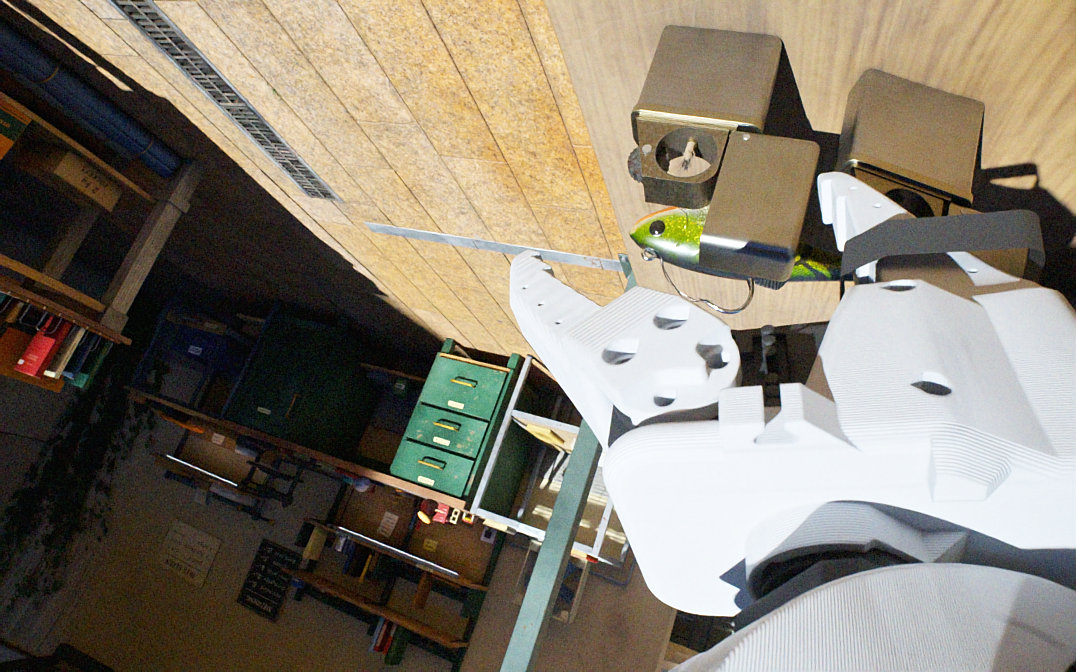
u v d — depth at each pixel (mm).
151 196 2369
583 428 1838
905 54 180
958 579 70
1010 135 194
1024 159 201
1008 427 71
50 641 4439
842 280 124
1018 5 162
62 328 2072
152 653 4153
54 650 4400
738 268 176
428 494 3191
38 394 5064
